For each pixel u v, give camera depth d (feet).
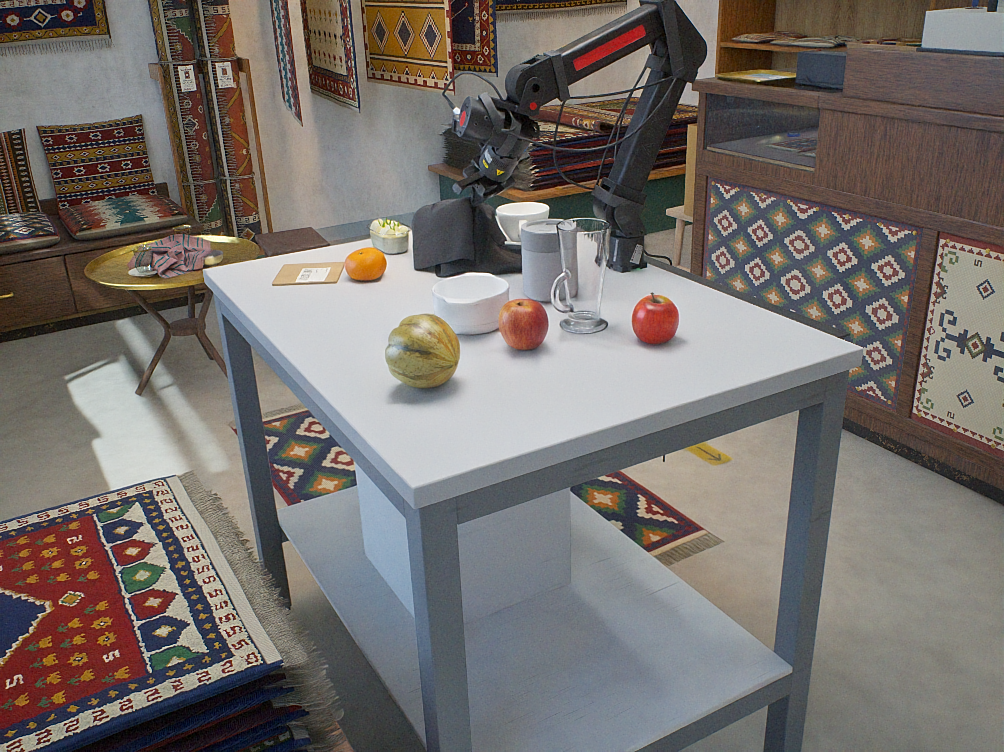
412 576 3.469
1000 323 6.900
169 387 10.110
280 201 14.618
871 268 7.783
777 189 8.433
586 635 5.014
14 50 12.149
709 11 15.516
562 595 5.335
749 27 14.116
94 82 12.744
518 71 4.638
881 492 7.626
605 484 7.887
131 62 12.891
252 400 5.791
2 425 9.411
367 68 14.080
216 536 4.128
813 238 8.244
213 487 8.120
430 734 3.745
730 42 13.851
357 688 5.799
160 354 9.843
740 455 8.271
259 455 5.944
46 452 8.840
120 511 4.309
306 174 14.683
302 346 4.347
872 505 7.455
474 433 3.483
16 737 3.051
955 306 7.189
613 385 3.821
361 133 14.912
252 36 13.579
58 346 11.360
